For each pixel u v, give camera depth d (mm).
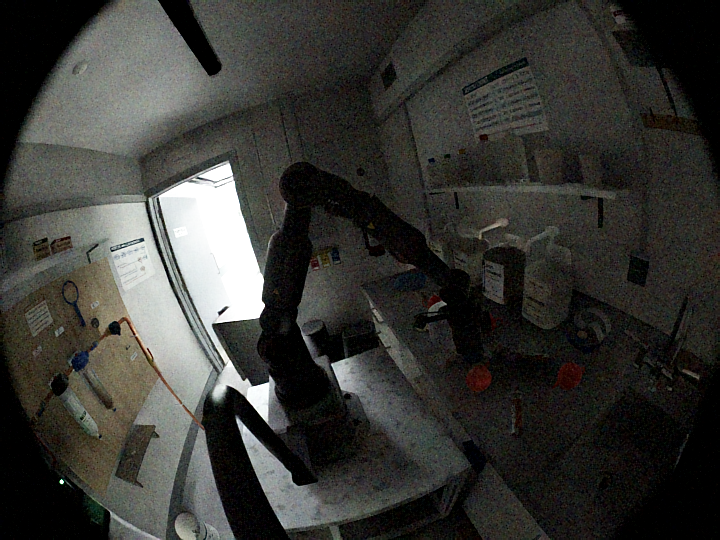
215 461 79
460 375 578
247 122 1591
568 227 588
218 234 3364
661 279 235
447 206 1335
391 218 333
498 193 894
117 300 970
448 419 786
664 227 203
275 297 372
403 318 942
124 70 340
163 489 575
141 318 1215
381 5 636
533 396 416
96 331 691
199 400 1584
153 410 961
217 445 89
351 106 1777
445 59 745
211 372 2010
